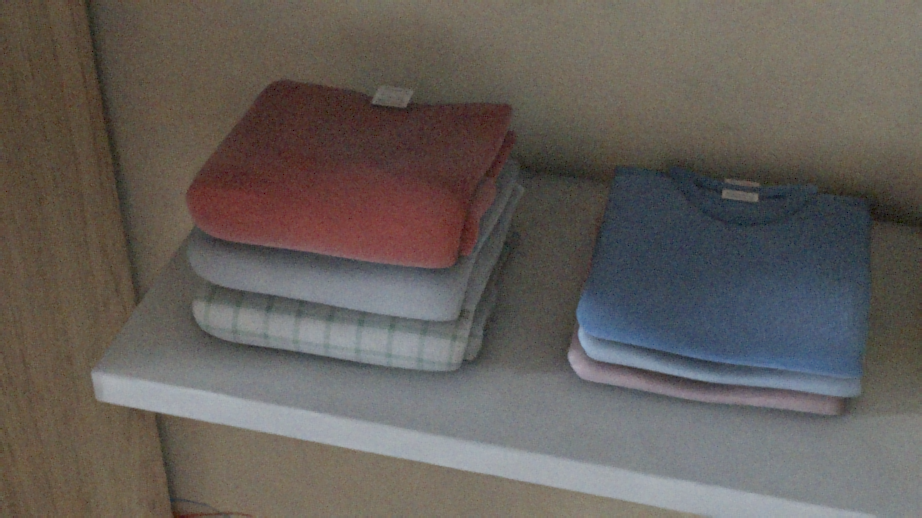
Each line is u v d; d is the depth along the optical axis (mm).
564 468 701
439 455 718
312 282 726
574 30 846
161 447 1175
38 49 860
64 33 888
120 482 1083
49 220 907
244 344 768
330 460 1130
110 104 972
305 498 1166
